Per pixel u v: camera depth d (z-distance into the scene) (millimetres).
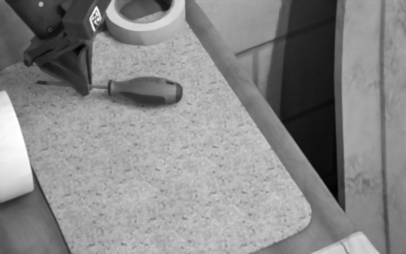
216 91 1381
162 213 1246
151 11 1500
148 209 1251
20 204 1269
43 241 1229
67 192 1274
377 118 1978
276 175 1279
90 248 1216
